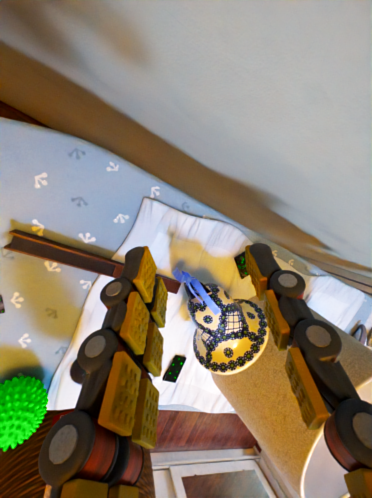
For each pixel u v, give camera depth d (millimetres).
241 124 275
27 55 359
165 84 266
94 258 280
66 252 267
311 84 178
